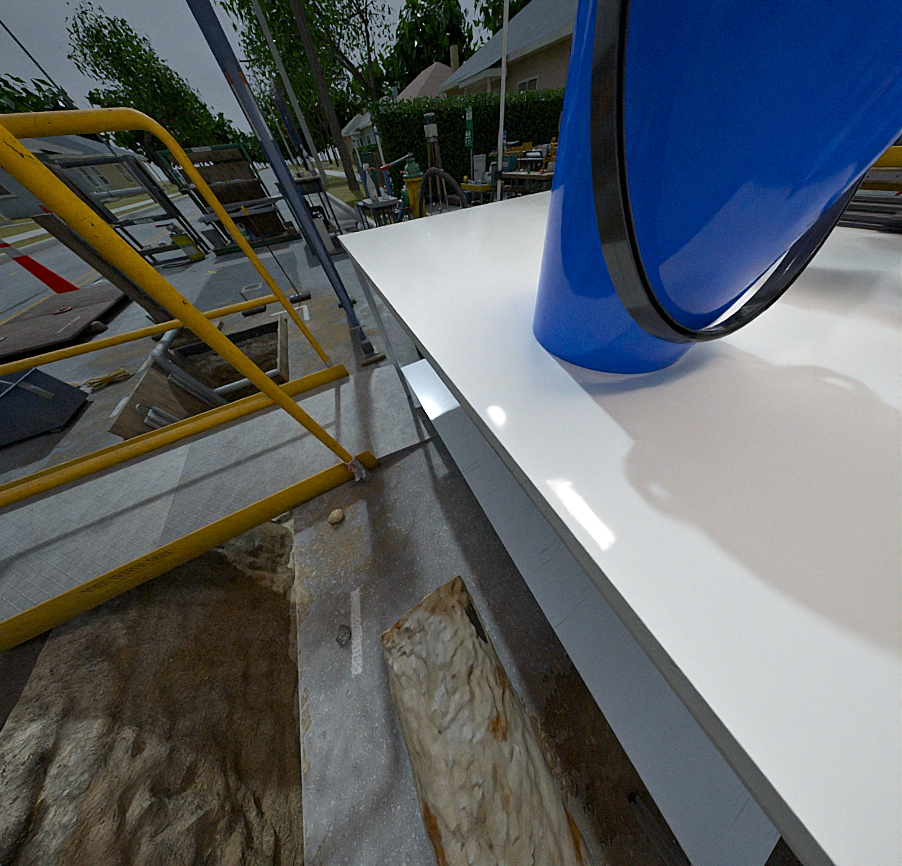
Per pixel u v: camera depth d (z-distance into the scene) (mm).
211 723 1089
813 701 104
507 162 3903
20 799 707
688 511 158
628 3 94
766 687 108
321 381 1516
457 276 469
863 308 289
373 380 1560
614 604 146
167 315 2090
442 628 553
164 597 1180
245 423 1365
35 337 2315
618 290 159
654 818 483
